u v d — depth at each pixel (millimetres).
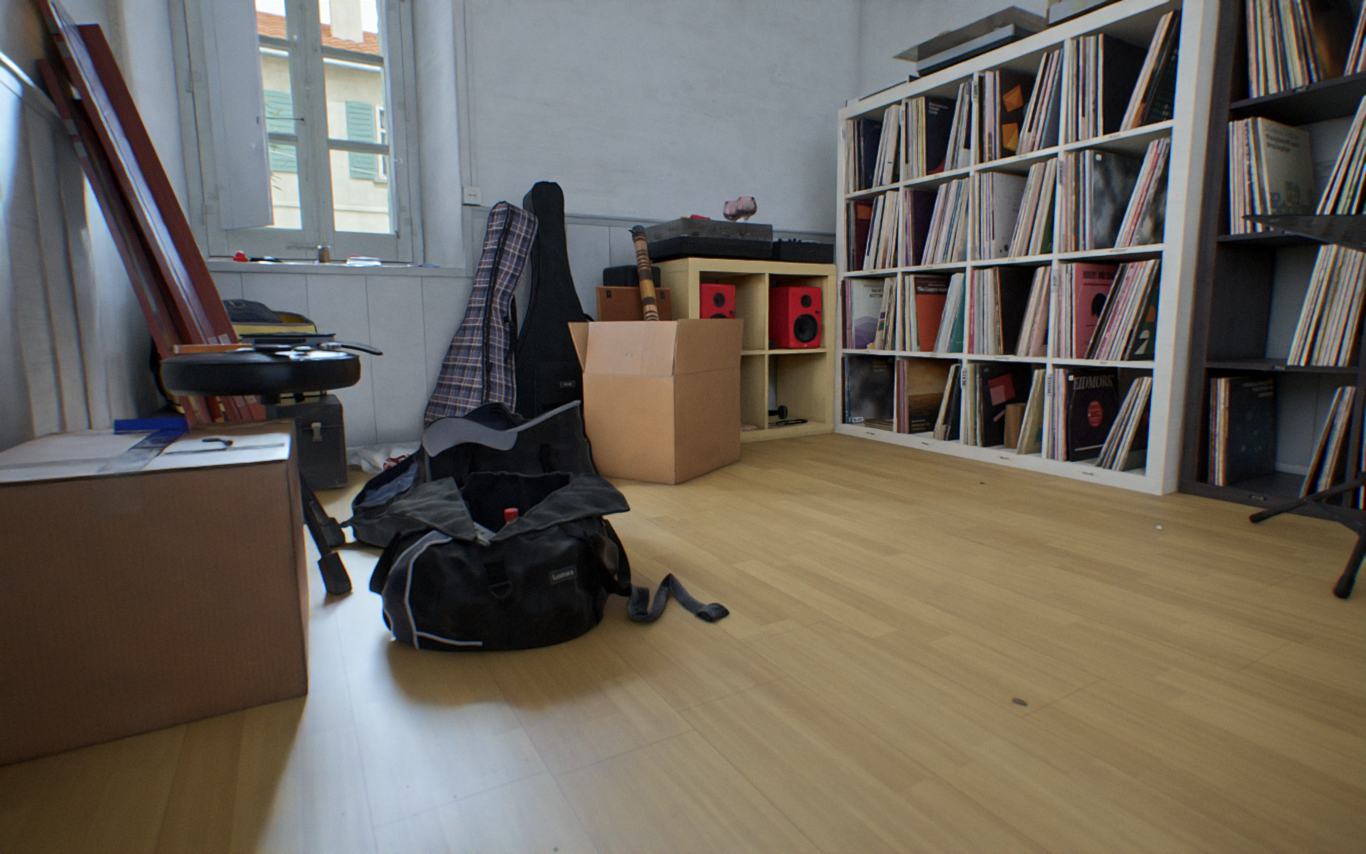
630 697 993
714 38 3273
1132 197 2122
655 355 2282
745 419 3271
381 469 2524
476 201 2772
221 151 2651
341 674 1057
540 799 778
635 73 3091
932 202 2916
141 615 889
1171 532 1742
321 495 2173
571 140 2977
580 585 1197
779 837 719
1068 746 870
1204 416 2086
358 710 958
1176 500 2049
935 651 1126
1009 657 1103
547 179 2943
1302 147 2043
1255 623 1218
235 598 938
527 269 2928
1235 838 715
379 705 971
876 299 3264
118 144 1531
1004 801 771
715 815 752
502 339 2590
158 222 1676
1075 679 1033
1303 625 1210
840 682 1032
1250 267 2133
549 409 2685
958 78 2622
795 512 1960
